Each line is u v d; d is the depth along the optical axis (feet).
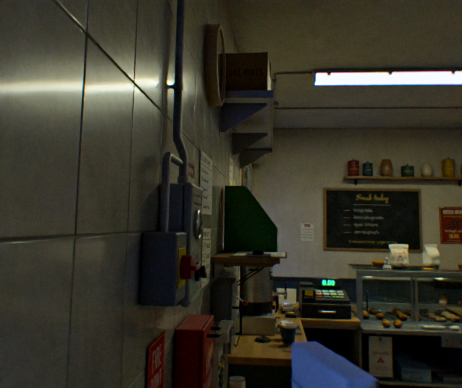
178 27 3.448
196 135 4.640
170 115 3.441
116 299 2.267
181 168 3.322
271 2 7.737
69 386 1.742
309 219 17.254
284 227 17.299
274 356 7.705
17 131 1.371
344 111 15.009
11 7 1.333
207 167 5.364
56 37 1.614
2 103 1.293
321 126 17.337
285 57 10.266
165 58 3.264
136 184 2.587
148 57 2.817
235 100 6.889
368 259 16.910
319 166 17.448
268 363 7.611
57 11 1.619
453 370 11.252
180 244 2.759
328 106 14.416
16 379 1.377
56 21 1.613
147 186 2.817
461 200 16.870
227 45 7.772
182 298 2.846
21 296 1.401
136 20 2.574
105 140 2.098
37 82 1.485
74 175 1.771
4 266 1.310
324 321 10.781
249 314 9.379
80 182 1.827
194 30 4.470
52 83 1.587
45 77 1.538
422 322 11.047
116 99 2.242
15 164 1.361
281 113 15.426
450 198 16.911
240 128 8.894
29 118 1.438
